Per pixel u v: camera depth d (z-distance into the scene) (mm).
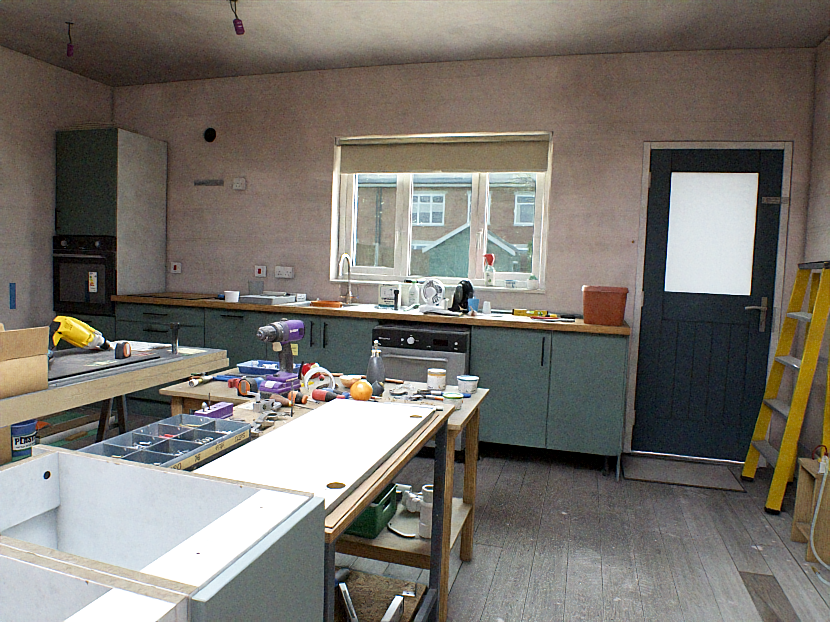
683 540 2621
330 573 944
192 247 4736
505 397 3504
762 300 3596
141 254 4521
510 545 2540
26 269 4192
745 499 3119
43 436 3555
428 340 3491
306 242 4442
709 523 2805
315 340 3835
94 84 4671
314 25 3480
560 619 1996
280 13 3315
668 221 3740
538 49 3736
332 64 4185
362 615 1592
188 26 3527
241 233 4597
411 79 4127
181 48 3915
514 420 3497
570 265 3905
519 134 4032
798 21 3062
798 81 3440
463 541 2387
